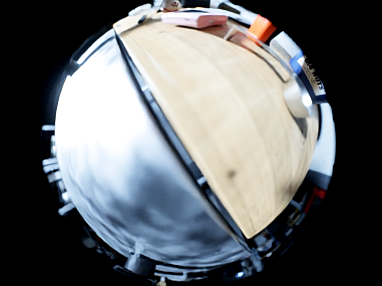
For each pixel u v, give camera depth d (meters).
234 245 0.058
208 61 0.055
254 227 0.064
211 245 0.057
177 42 0.054
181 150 0.963
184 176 0.055
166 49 0.054
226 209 0.324
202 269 0.069
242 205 0.061
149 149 0.052
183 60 0.055
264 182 0.060
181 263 0.063
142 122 0.051
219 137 0.058
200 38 0.053
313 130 0.056
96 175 0.054
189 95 0.057
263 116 0.057
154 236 0.056
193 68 0.056
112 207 0.055
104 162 0.053
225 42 0.053
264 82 0.055
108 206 0.055
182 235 0.056
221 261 0.063
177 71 0.056
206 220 0.054
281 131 0.058
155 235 0.056
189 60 0.055
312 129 0.056
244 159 0.059
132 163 0.052
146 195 0.054
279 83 0.055
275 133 0.058
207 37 0.053
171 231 0.055
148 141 0.052
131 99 0.050
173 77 0.056
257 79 0.055
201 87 0.057
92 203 0.056
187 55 0.055
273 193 0.061
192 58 0.055
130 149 0.052
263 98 0.056
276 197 0.061
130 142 0.052
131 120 0.051
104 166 0.053
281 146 0.058
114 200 0.054
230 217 0.268
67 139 0.052
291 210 1.056
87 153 0.053
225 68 0.056
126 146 0.052
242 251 0.061
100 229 0.061
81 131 0.052
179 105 0.058
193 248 0.057
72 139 0.052
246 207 0.061
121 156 0.052
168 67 0.056
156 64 0.056
